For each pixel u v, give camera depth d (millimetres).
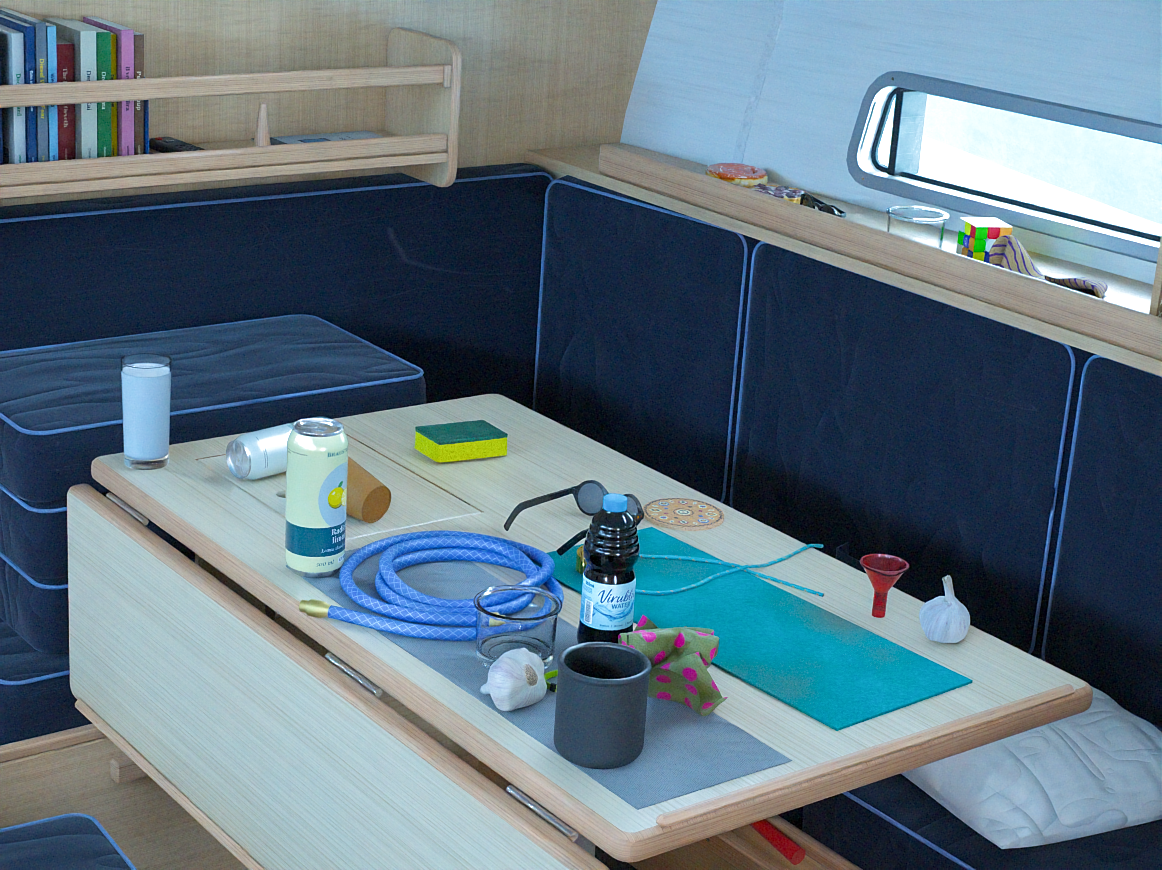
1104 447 2706
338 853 2172
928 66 3263
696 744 1985
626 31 3656
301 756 2208
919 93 3284
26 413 2718
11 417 2710
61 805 2762
